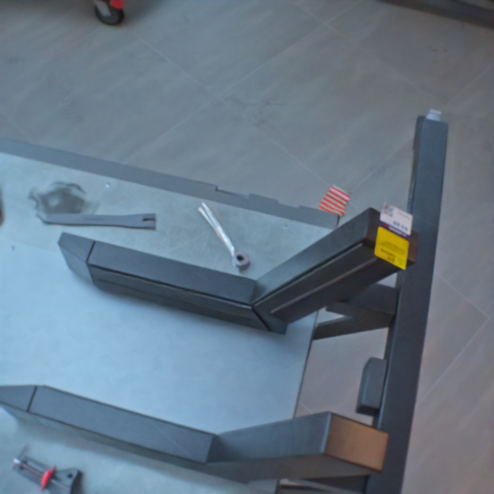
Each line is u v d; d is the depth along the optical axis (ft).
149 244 3.526
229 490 2.898
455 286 6.193
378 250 2.273
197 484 2.904
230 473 2.698
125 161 6.717
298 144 6.952
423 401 5.596
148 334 3.264
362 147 6.985
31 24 7.737
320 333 3.401
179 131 6.954
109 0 7.223
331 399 5.569
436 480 5.242
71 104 7.081
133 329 3.272
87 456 2.933
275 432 2.212
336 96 7.342
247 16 7.961
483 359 5.823
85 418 2.726
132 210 3.628
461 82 7.609
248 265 3.474
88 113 7.024
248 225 3.621
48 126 6.907
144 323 3.292
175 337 3.264
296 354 3.255
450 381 5.701
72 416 2.726
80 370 3.144
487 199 6.743
